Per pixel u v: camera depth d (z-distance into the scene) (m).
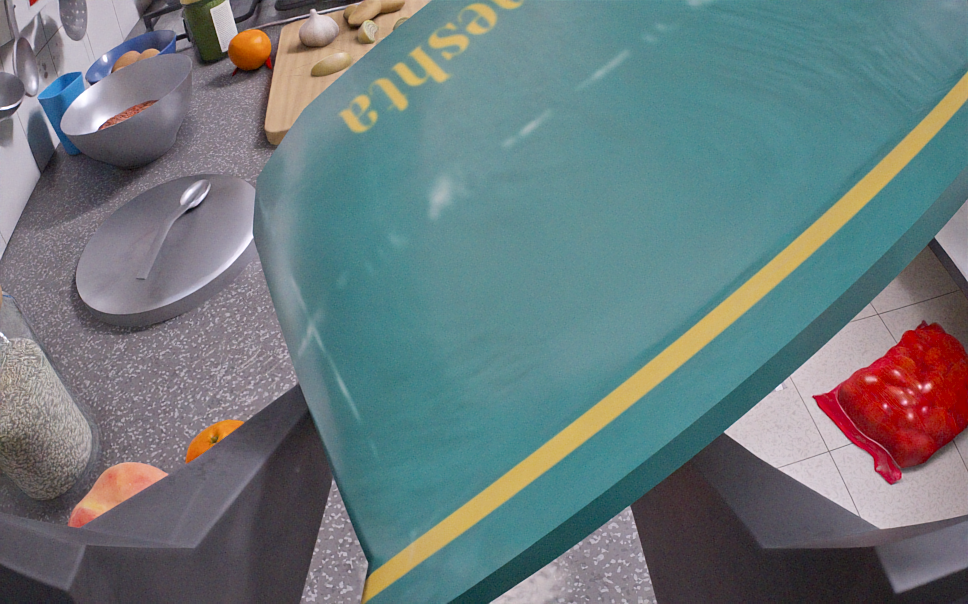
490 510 0.062
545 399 0.072
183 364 0.515
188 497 0.079
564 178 0.083
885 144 0.067
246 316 0.547
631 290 0.073
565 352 0.073
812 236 0.062
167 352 0.526
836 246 0.057
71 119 0.726
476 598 0.051
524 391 0.073
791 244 0.065
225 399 0.486
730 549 0.079
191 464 0.087
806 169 0.071
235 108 0.815
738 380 0.050
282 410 0.104
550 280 0.078
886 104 0.070
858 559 0.053
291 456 0.098
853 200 0.062
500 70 0.095
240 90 0.852
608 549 0.380
